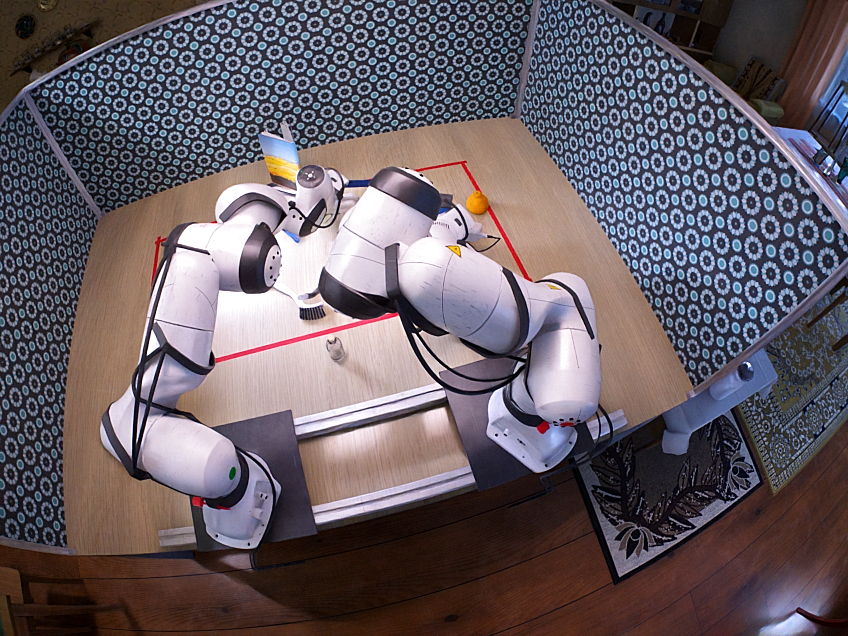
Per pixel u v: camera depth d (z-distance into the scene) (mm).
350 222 526
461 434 891
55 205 1003
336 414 915
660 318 1089
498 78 1414
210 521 703
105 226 1286
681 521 1423
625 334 1074
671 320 1040
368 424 946
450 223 943
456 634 1241
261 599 1281
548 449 807
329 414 915
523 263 1190
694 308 936
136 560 1292
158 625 1152
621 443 1624
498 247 1219
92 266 1185
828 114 2178
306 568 1364
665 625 1189
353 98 1339
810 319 1968
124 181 1253
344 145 1470
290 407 961
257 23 979
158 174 1300
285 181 1325
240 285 609
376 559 1397
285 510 793
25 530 574
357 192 1333
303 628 1232
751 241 697
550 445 806
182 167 1322
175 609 1206
